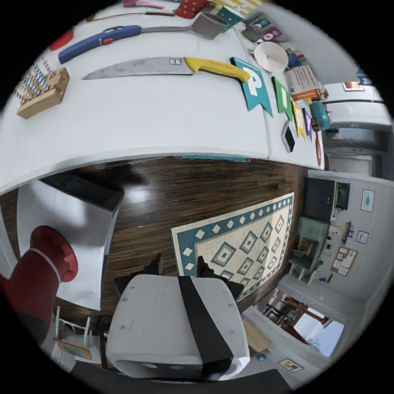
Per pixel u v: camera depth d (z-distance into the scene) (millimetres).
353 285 913
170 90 141
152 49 104
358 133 2053
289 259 2495
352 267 1107
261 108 227
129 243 843
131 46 86
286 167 1640
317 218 2031
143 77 118
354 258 1109
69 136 95
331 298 1267
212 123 180
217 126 185
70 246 247
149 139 145
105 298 777
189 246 1070
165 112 146
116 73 97
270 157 267
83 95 87
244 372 859
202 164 1003
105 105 108
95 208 281
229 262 1349
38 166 77
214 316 65
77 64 56
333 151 2739
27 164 64
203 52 141
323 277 1827
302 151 361
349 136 2663
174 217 972
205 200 1069
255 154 238
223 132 191
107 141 122
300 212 2240
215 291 97
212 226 1142
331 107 1161
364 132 1657
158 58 109
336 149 2647
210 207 1103
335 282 1451
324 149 2925
